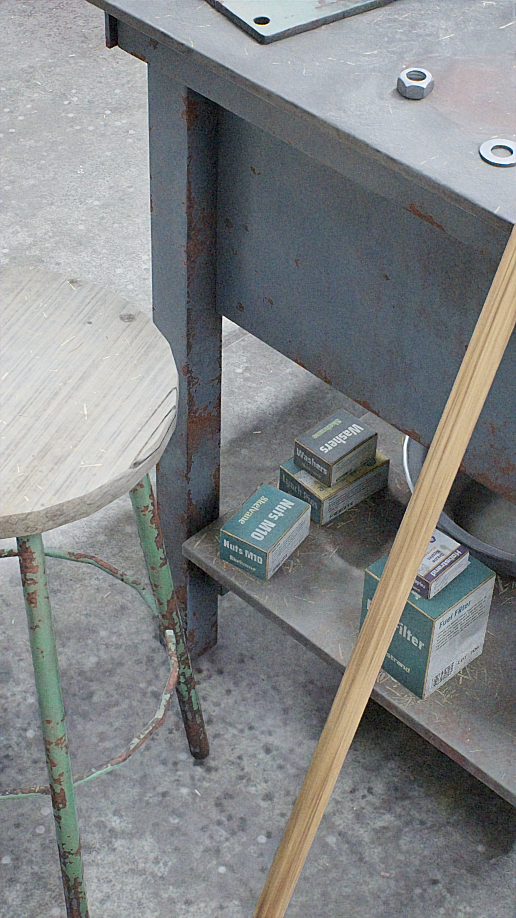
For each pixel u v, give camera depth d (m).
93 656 1.988
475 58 1.339
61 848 1.614
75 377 1.433
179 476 1.776
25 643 1.999
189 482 1.774
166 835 1.815
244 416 2.292
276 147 1.461
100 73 2.902
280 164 1.468
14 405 1.406
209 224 1.569
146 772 1.872
